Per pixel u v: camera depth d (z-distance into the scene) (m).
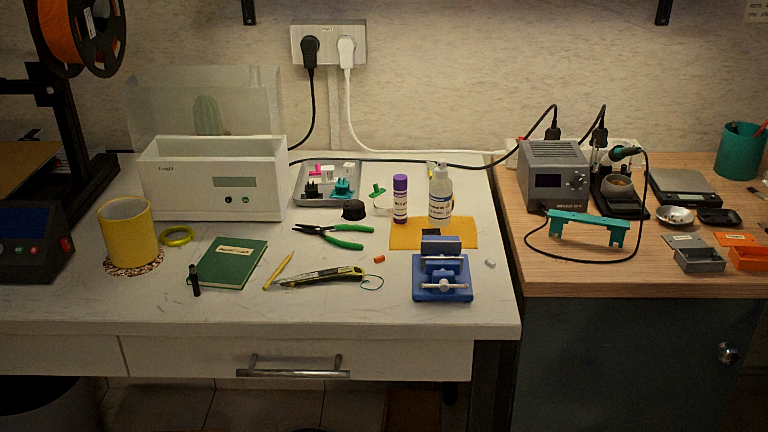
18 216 1.003
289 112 1.401
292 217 1.175
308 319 0.928
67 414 1.436
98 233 1.132
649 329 1.075
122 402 1.773
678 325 1.069
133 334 0.941
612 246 1.084
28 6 0.961
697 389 1.142
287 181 1.202
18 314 0.941
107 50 1.084
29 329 0.941
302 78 1.362
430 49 1.324
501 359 1.305
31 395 1.608
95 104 1.403
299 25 1.260
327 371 0.948
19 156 1.189
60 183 1.196
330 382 1.792
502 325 0.917
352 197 1.231
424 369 0.994
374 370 0.997
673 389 1.143
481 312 0.938
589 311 1.059
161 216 1.153
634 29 1.292
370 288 0.990
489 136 1.418
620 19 1.283
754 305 1.044
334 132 1.410
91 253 1.078
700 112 1.378
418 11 1.286
